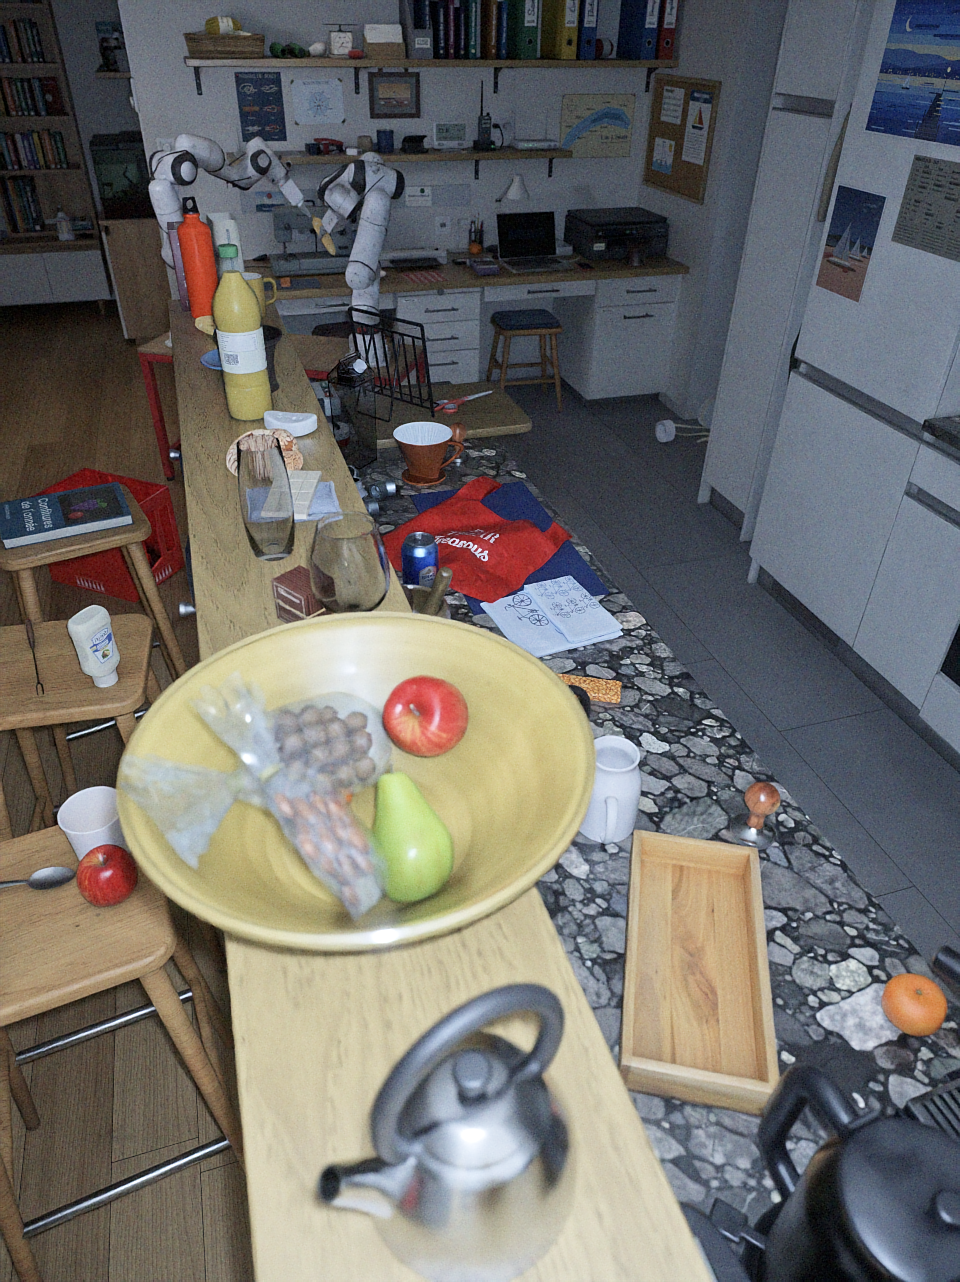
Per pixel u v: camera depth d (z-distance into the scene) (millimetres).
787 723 2705
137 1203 1594
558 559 1719
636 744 1292
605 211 4633
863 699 2806
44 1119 1712
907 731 2683
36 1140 1680
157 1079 1779
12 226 5824
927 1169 608
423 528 1803
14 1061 1530
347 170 3433
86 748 2567
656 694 1388
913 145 2266
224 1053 1825
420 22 3951
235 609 1084
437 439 2009
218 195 4232
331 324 4444
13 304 6315
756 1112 851
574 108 4485
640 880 1076
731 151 3976
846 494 2729
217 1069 1465
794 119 2915
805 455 2888
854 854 2285
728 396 3551
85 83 5728
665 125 4423
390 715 776
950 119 2146
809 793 2462
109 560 3118
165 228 3451
